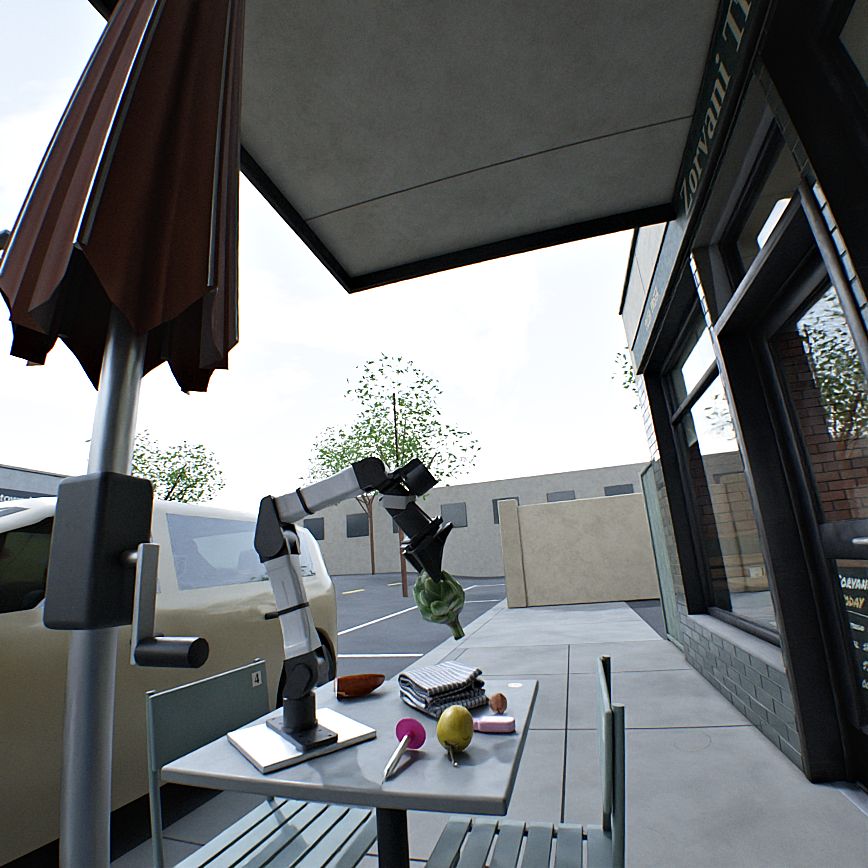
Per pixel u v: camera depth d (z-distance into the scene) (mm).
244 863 859
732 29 1425
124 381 428
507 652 4885
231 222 561
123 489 395
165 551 2057
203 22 521
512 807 1795
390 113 1841
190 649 338
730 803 1635
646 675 3518
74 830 323
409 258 2794
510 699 980
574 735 2484
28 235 398
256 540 880
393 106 1811
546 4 1460
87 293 512
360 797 614
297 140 1927
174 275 412
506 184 2268
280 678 2573
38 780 1294
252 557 3064
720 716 2513
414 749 747
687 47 1613
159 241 419
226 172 521
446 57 1628
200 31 516
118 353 431
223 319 472
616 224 2507
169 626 1886
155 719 883
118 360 429
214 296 441
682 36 1572
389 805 601
